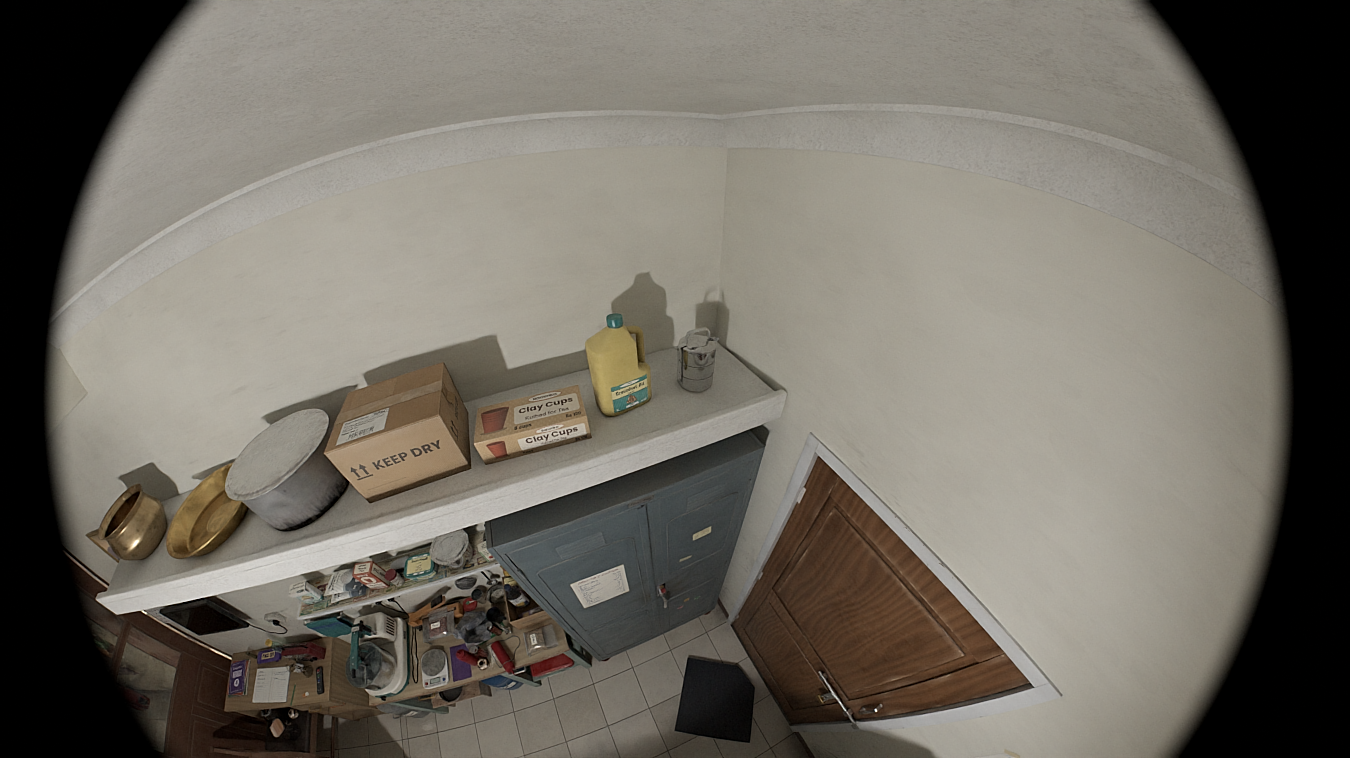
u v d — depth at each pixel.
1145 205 0.182
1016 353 0.420
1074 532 0.359
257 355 0.634
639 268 1.043
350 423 0.662
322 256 0.618
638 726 1.734
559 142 0.720
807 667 1.364
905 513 0.711
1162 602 0.206
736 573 1.867
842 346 0.777
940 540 0.628
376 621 1.312
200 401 0.576
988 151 0.340
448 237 0.752
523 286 0.919
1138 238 0.212
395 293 0.762
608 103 0.582
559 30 0.206
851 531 0.926
